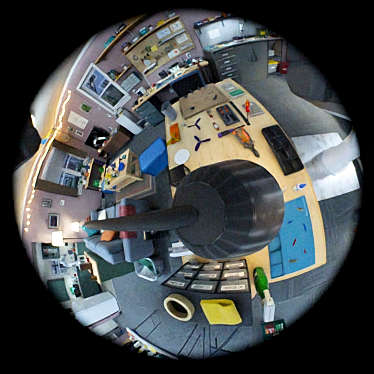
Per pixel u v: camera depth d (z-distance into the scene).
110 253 0.891
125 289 1.628
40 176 1.103
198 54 1.156
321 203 0.627
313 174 0.328
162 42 0.813
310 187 0.261
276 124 0.357
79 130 1.999
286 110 1.006
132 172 2.038
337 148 0.185
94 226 0.070
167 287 0.238
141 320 1.192
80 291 1.498
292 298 0.450
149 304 1.257
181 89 1.068
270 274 0.256
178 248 0.339
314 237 0.207
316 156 0.325
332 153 0.223
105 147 2.594
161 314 1.092
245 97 0.491
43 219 1.012
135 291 1.483
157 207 1.683
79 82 0.926
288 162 0.326
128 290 1.578
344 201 0.423
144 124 2.353
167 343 0.743
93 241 1.176
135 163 2.091
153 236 1.300
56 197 1.465
